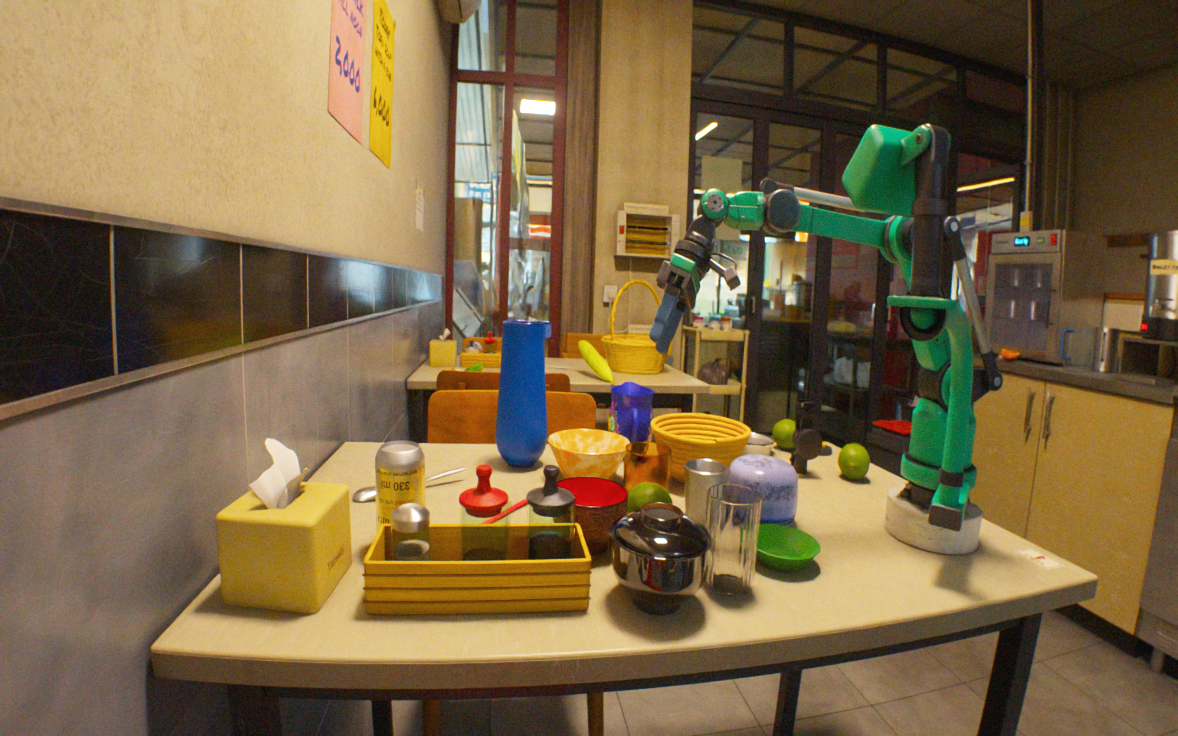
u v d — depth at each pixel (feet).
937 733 4.410
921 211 1.526
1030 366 6.564
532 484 3.085
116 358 1.352
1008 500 6.904
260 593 1.707
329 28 3.144
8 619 0.941
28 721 0.968
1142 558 4.920
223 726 1.890
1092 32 9.534
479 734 4.519
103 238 1.279
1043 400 6.399
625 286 7.517
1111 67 10.736
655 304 10.900
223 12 1.872
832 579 2.096
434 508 2.676
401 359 5.937
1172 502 4.569
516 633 1.721
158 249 1.541
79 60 1.153
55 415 1.114
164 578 1.568
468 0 8.110
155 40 1.469
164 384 1.594
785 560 2.094
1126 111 11.086
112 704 1.264
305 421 2.940
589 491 2.520
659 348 2.469
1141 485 4.993
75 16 1.119
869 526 2.607
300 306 2.836
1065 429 6.040
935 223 1.511
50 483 1.092
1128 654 5.096
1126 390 5.178
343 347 3.681
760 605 1.917
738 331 10.587
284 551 1.696
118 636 1.318
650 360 7.399
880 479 3.327
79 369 1.200
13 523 0.973
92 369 1.251
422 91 6.984
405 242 6.156
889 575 2.114
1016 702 2.144
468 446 3.753
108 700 1.249
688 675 1.875
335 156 3.430
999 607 1.884
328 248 3.366
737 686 5.219
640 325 10.673
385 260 5.105
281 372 2.589
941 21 10.553
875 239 2.409
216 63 1.859
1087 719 4.278
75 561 1.166
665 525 1.833
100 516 1.273
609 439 3.349
